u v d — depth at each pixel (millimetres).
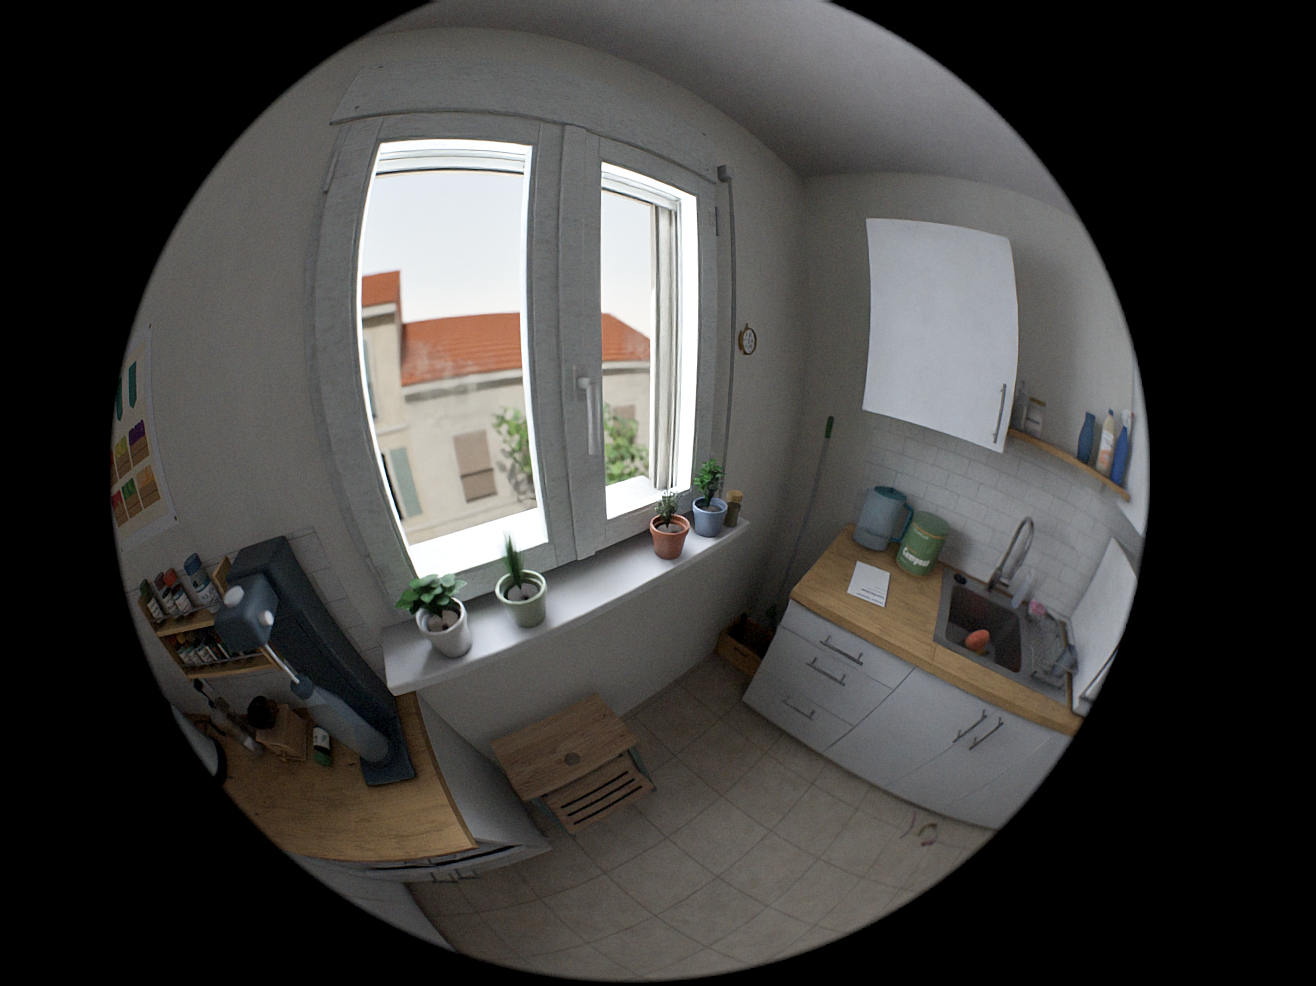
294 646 262
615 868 479
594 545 708
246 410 227
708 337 725
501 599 495
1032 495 470
